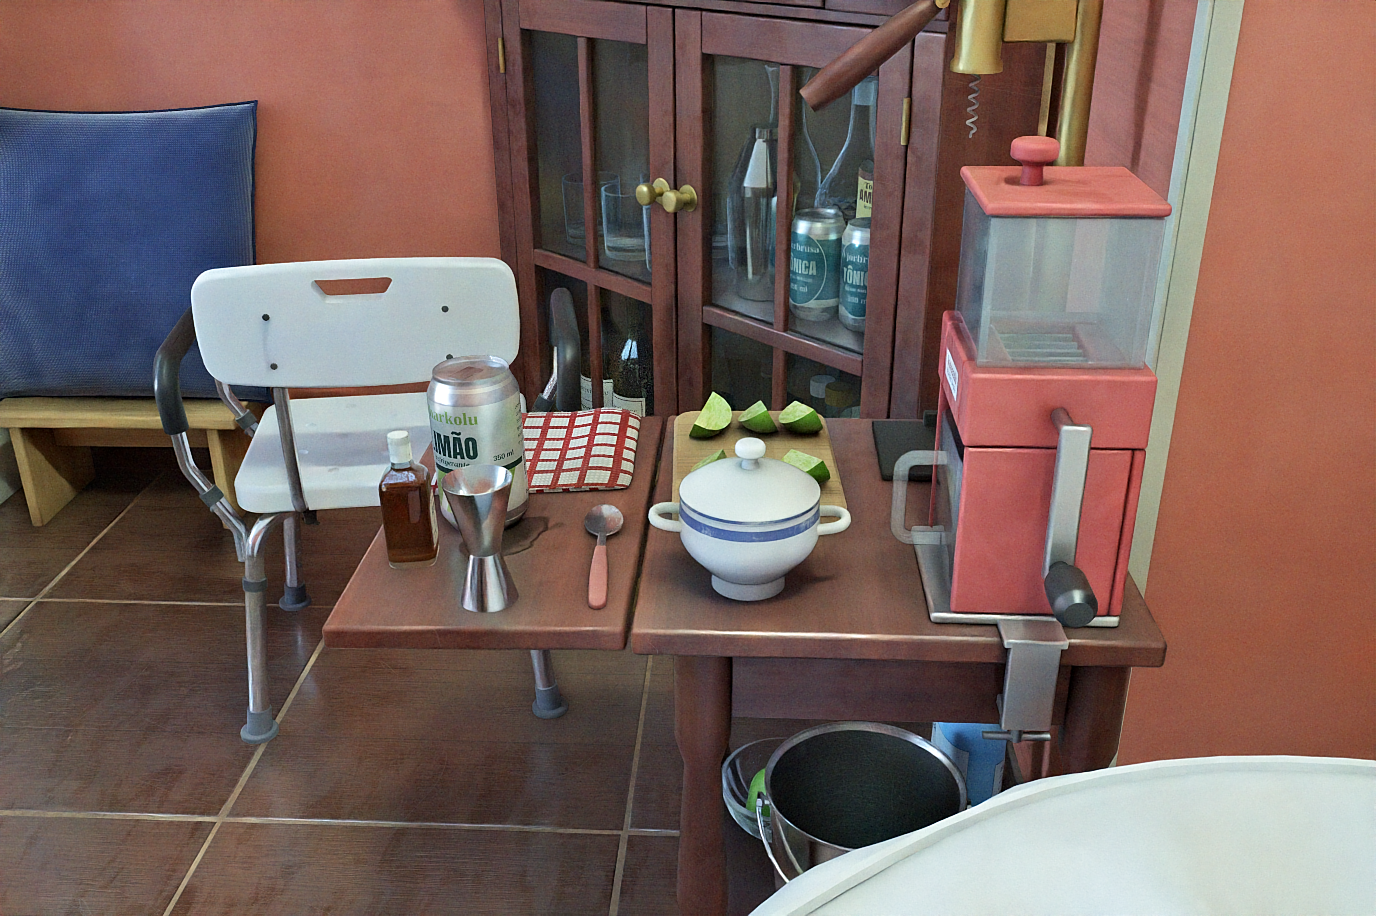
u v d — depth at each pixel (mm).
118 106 1901
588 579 876
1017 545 793
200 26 1846
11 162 1826
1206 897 511
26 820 1353
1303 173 838
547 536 935
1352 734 1020
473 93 1866
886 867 582
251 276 1248
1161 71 898
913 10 911
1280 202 846
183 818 1356
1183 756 1037
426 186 1927
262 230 1970
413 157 1910
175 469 2154
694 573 881
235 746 1466
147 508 2020
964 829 594
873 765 1091
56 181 1816
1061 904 536
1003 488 777
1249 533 950
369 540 1919
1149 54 926
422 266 1264
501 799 1380
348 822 1349
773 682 858
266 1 1826
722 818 913
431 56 1847
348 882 1268
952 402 810
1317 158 833
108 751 1459
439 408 896
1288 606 974
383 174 1923
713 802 899
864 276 1426
